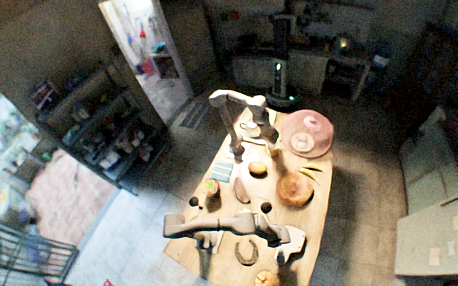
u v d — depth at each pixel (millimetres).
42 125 752
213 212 873
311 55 1942
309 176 916
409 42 1404
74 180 2120
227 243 747
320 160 970
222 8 2386
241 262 667
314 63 2028
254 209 850
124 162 1612
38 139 2312
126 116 1648
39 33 678
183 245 762
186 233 382
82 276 1100
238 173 1017
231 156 1097
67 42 935
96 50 1226
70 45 971
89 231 1499
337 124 2040
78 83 1009
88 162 1169
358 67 1958
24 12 493
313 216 759
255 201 879
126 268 1215
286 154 1048
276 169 990
